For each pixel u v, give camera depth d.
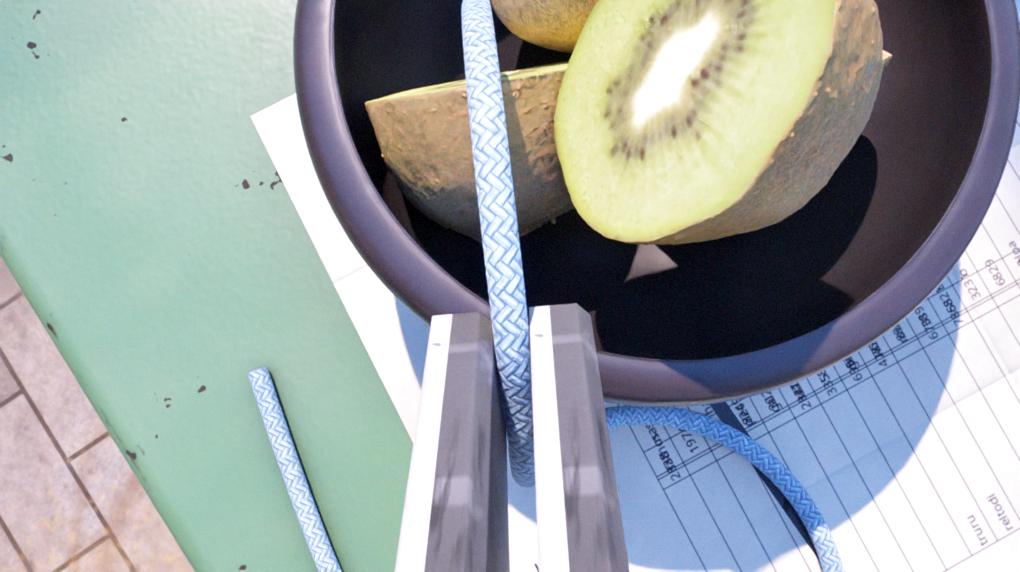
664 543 0.208
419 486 0.090
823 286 0.182
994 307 0.214
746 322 0.184
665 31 0.132
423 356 0.213
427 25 0.200
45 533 0.923
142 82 0.221
